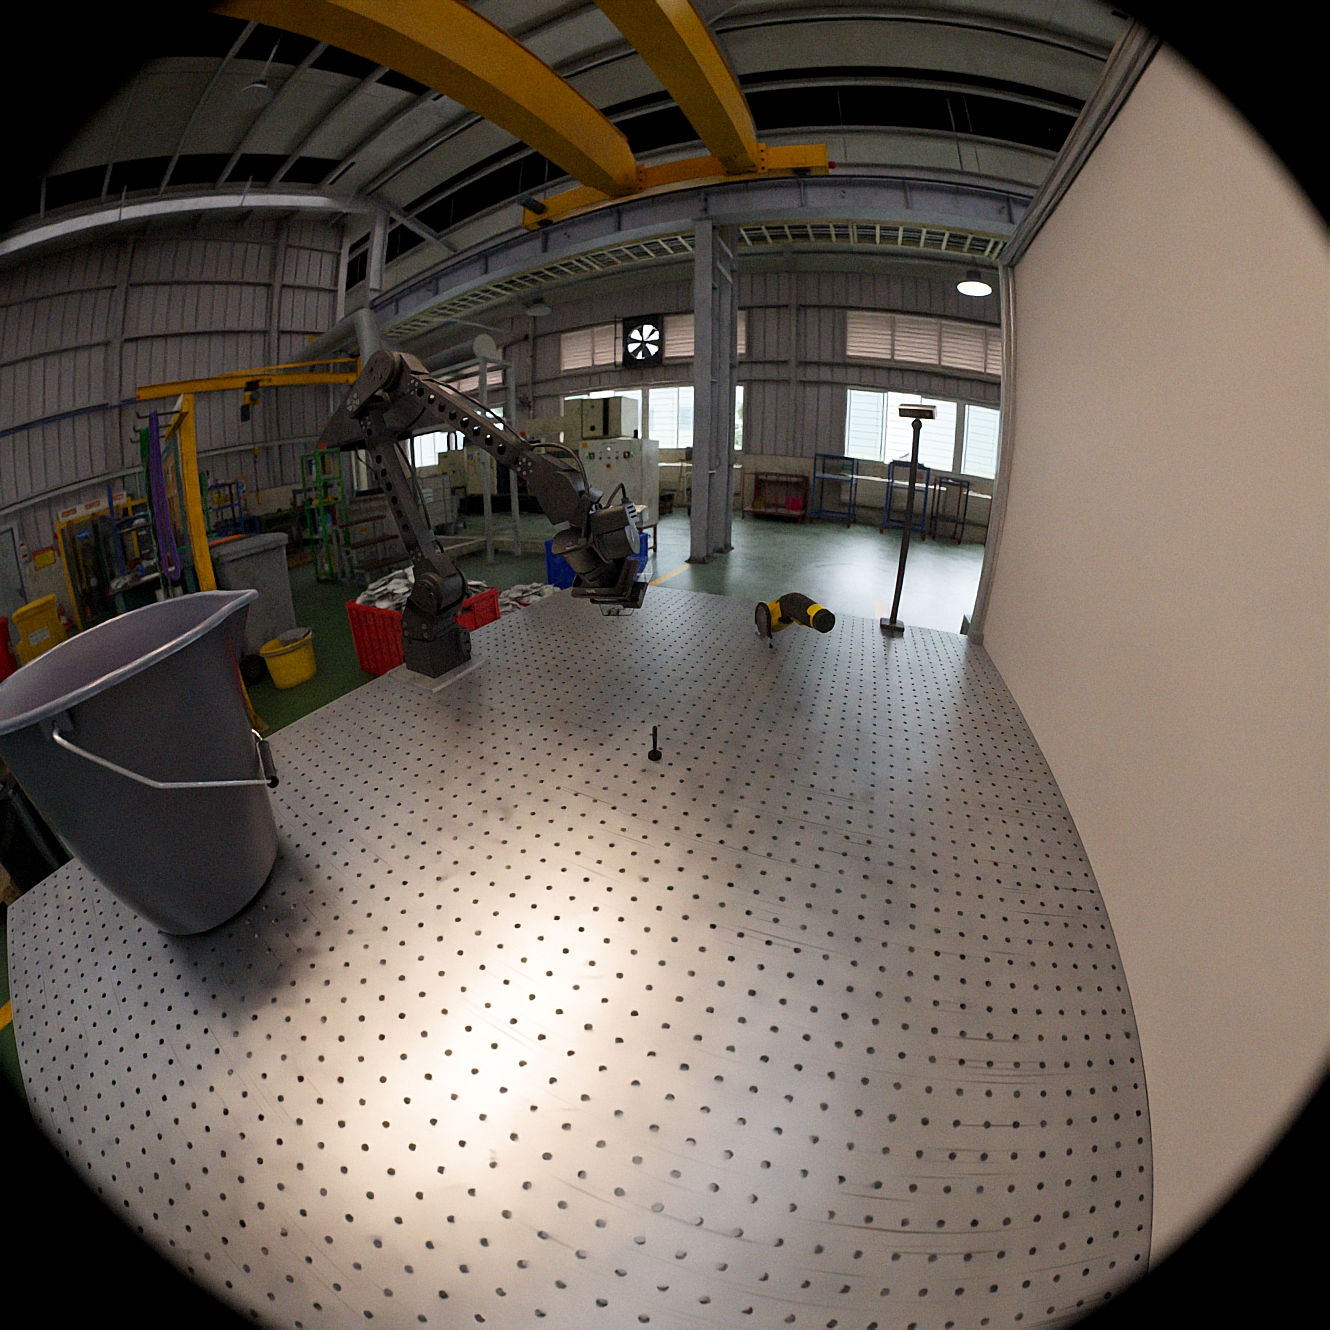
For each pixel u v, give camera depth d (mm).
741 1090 212
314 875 345
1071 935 269
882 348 8241
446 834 430
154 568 1946
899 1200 117
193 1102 98
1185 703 240
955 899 343
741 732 631
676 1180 153
